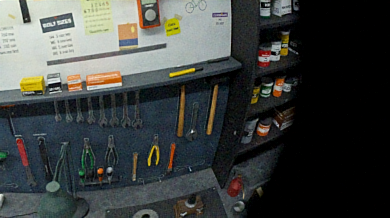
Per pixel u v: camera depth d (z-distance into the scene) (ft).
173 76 2.603
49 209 2.111
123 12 2.810
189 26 2.646
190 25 2.638
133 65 2.972
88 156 3.467
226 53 2.592
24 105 3.416
